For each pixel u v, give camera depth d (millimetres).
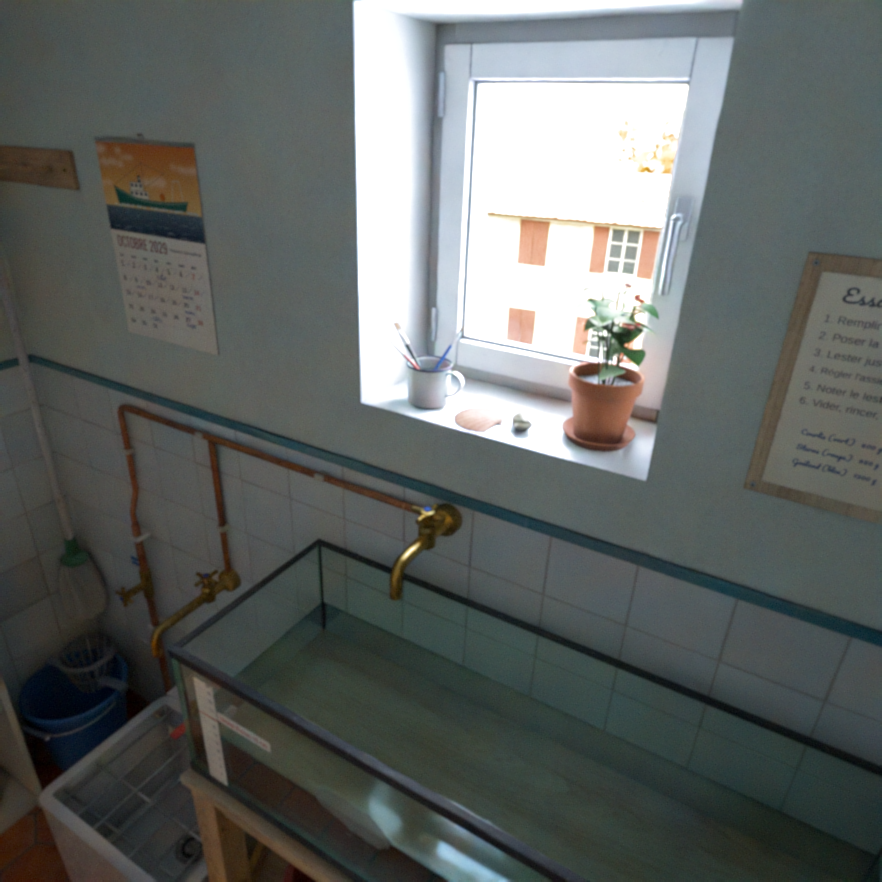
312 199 1140
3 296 1618
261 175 1178
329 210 1130
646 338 1147
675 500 998
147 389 1600
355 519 1374
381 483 1296
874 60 698
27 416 1850
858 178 742
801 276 805
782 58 737
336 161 1087
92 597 2001
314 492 1410
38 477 1923
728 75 769
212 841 1284
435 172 1262
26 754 1811
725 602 1010
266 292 1277
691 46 957
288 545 1526
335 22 998
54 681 2073
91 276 1549
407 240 1254
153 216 1356
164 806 1887
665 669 1112
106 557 2023
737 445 920
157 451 1664
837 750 965
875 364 790
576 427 1124
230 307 1345
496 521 1182
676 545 1025
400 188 1192
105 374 1670
